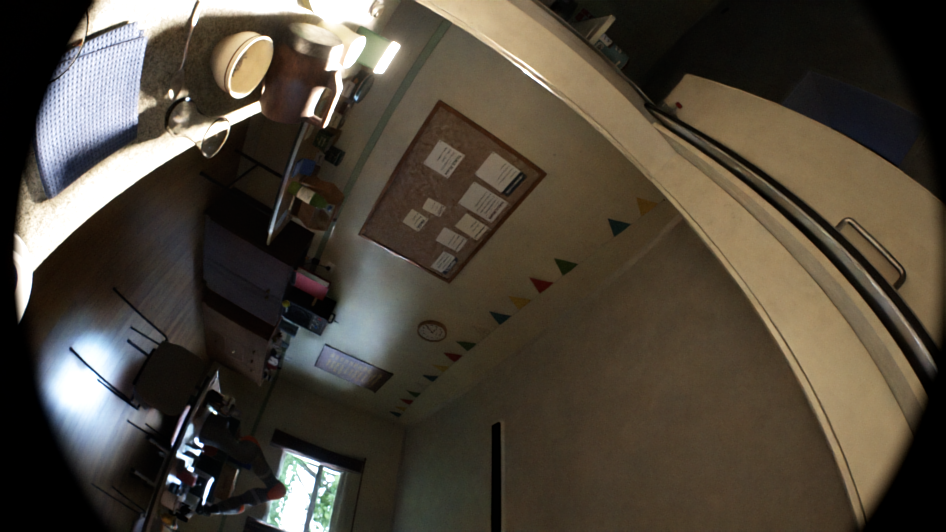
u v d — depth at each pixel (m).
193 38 0.238
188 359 1.192
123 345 1.235
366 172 2.201
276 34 0.412
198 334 2.651
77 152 0.142
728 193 0.702
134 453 1.451
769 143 0.501
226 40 0.286
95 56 0.109
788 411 1.043
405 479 3.967
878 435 0.193
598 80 0.834
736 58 2.085
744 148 0.563
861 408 0.244
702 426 1.433
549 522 1.867
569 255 2.624
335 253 2.656
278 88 0.451
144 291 1.389
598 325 2.627
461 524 2.560
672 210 2.325
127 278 1.159
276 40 0.426
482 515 2.432
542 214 2.395
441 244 2.564
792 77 1.476
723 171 0.600
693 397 1.585
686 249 2.172
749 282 0.560
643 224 2.417
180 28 0.205
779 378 1.175
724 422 1.331
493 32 0.764
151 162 0.289
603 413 2.101
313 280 2.448
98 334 0.945
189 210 1.654
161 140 0.290
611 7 2.875
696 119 0.742
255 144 2.007
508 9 0.721
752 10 1.996
